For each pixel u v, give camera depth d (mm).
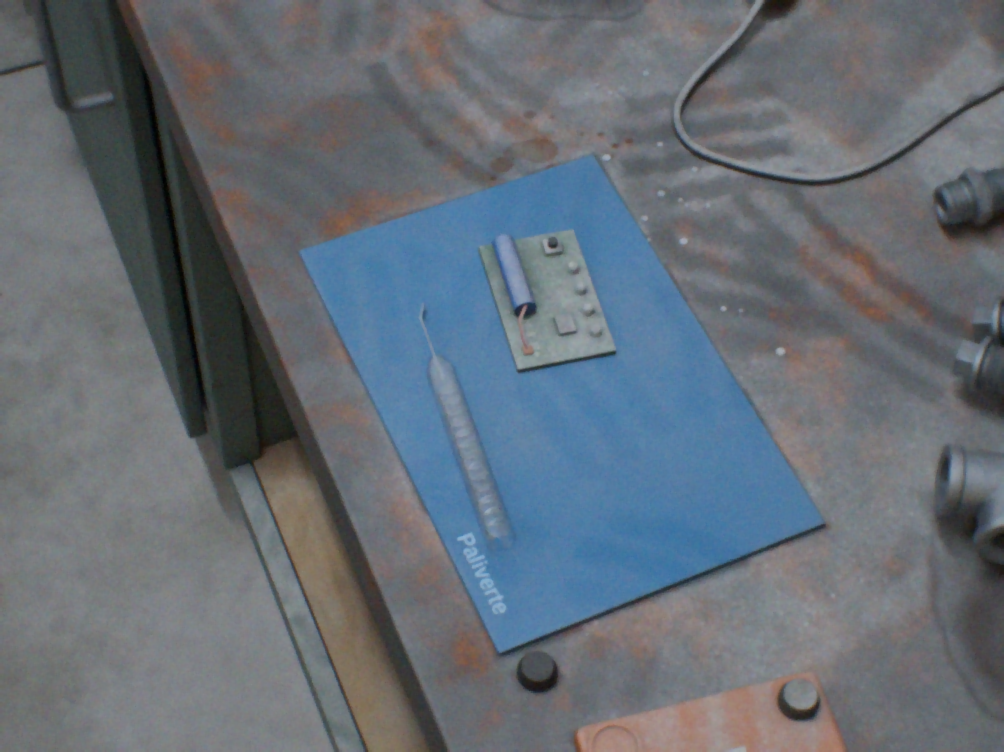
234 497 1756
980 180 840
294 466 1574
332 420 791
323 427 789
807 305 835
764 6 941
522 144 883
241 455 1560
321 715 1473
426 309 823
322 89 899
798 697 705
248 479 1566
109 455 1777
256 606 1692
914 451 793
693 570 753
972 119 903
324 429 789
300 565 1520
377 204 859
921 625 746
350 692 1459
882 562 762
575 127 891
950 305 838
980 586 757
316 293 829
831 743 703
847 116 901
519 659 731
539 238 844
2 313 1867
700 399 801
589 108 898
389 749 1433
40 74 2051
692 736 703
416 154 877
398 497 771
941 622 747
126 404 1811
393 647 756
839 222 863
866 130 896
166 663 1657
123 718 1626
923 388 812
